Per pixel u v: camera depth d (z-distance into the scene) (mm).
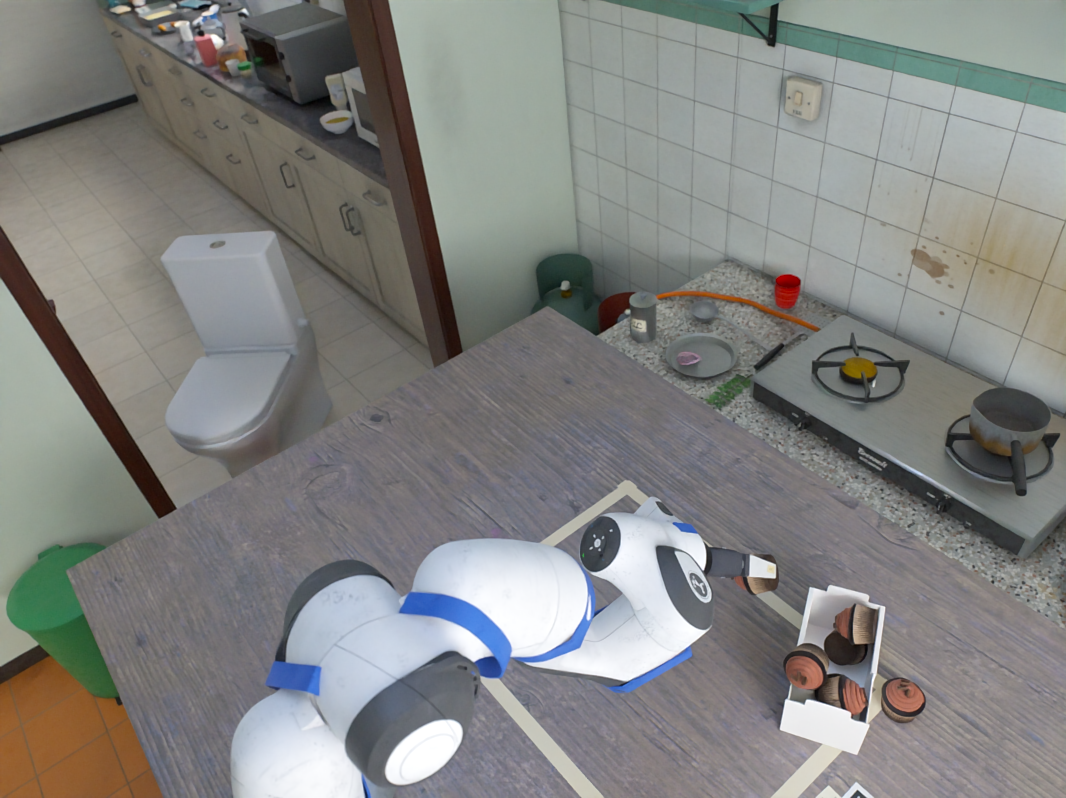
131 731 2287
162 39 4510
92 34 5948
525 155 2745
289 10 3610
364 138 3108
